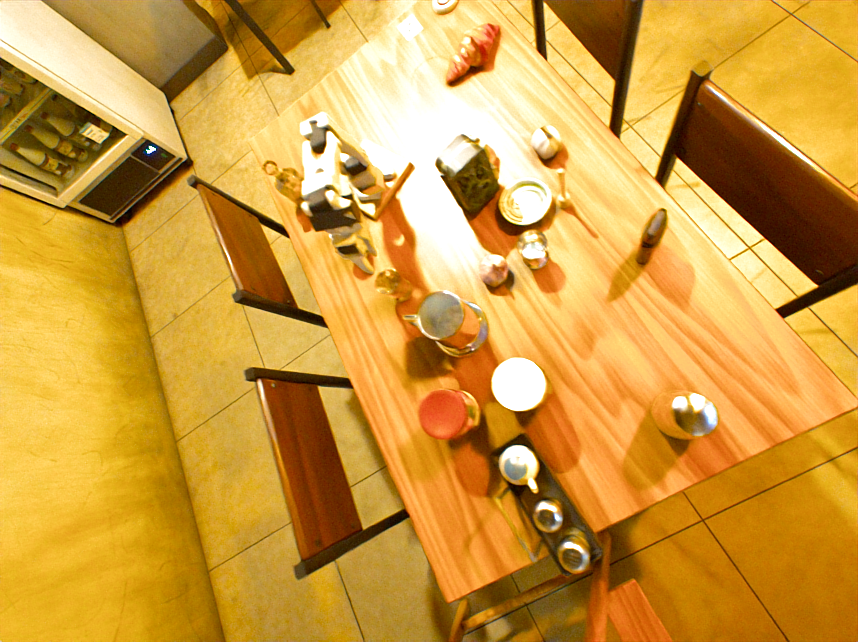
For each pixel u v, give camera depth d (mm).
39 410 1516
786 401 585
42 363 1615
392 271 800
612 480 640
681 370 639
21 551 1262
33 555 1280
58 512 1393
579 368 692
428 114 913
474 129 863
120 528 1522
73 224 2124
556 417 688
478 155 683
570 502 634
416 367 795
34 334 1652
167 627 1475
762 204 635
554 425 687
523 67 853
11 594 1192
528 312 742
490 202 814
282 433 742
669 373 644
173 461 1852
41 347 1646
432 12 972
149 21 2152
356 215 625
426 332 691
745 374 609
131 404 1834
